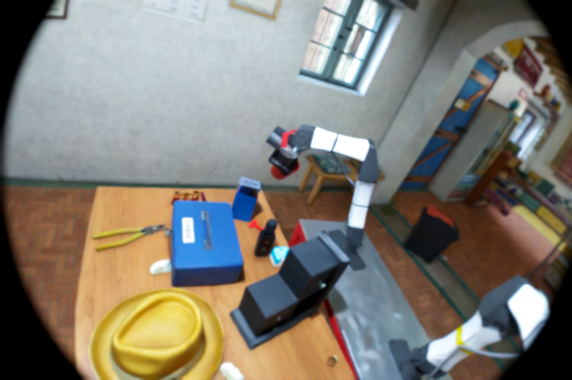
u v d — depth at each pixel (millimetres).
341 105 2545
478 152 3685
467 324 528
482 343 477
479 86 3320
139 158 2030
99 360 432
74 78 1503
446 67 2417
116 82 1638
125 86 1678
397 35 2307
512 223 4560
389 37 2318
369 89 2565
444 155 4004
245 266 770
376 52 2456
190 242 666
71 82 1507
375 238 2685
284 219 2439
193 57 1757
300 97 2304
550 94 4122
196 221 733
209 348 543
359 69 2574
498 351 1860
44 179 1774
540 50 3262
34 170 1698
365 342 723
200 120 2058
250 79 2023
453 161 4027
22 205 1518
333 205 2936
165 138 2025
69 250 1442
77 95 1569
